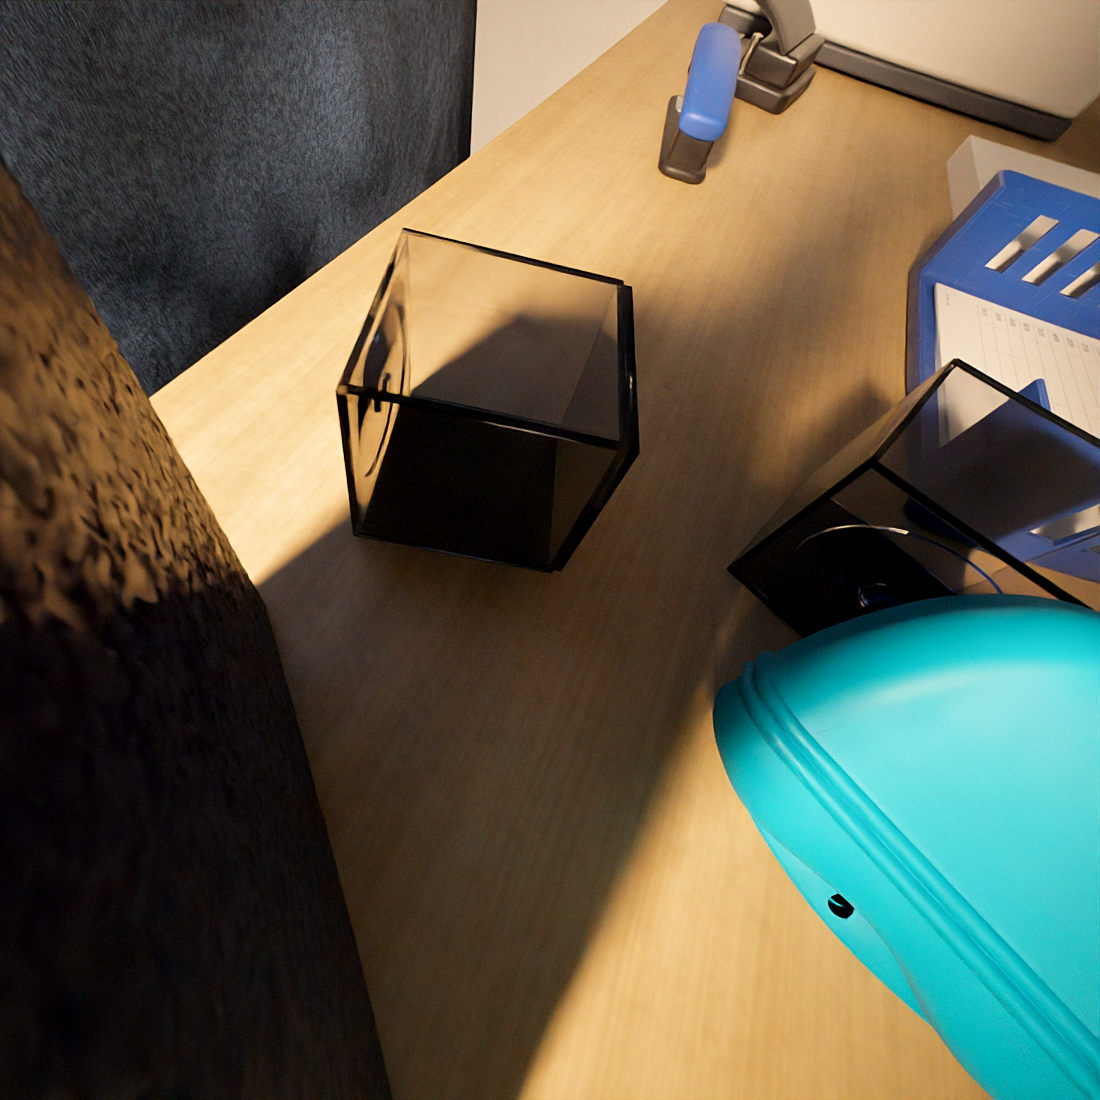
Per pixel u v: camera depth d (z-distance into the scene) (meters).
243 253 0.285
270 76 0.262
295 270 0.326
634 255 0.328
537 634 0.183
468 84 0.404
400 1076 0.121
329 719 0.156
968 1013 0.125
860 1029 0.141
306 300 0.252
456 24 0.360
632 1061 0.129
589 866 0.148
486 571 0.192
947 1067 0.141
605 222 0.343
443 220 0.310
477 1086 0.122
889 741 0.126
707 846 0.157
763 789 0.142
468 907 0.138
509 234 0.315
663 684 0.181
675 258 0.335
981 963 0.121
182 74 0.226
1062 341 0.343
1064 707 0.111
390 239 0.290
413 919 0.135
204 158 0.247
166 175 0.233
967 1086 0.140
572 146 0.394
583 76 0.472
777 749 0.136
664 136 0.418
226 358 0.224
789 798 0.138
